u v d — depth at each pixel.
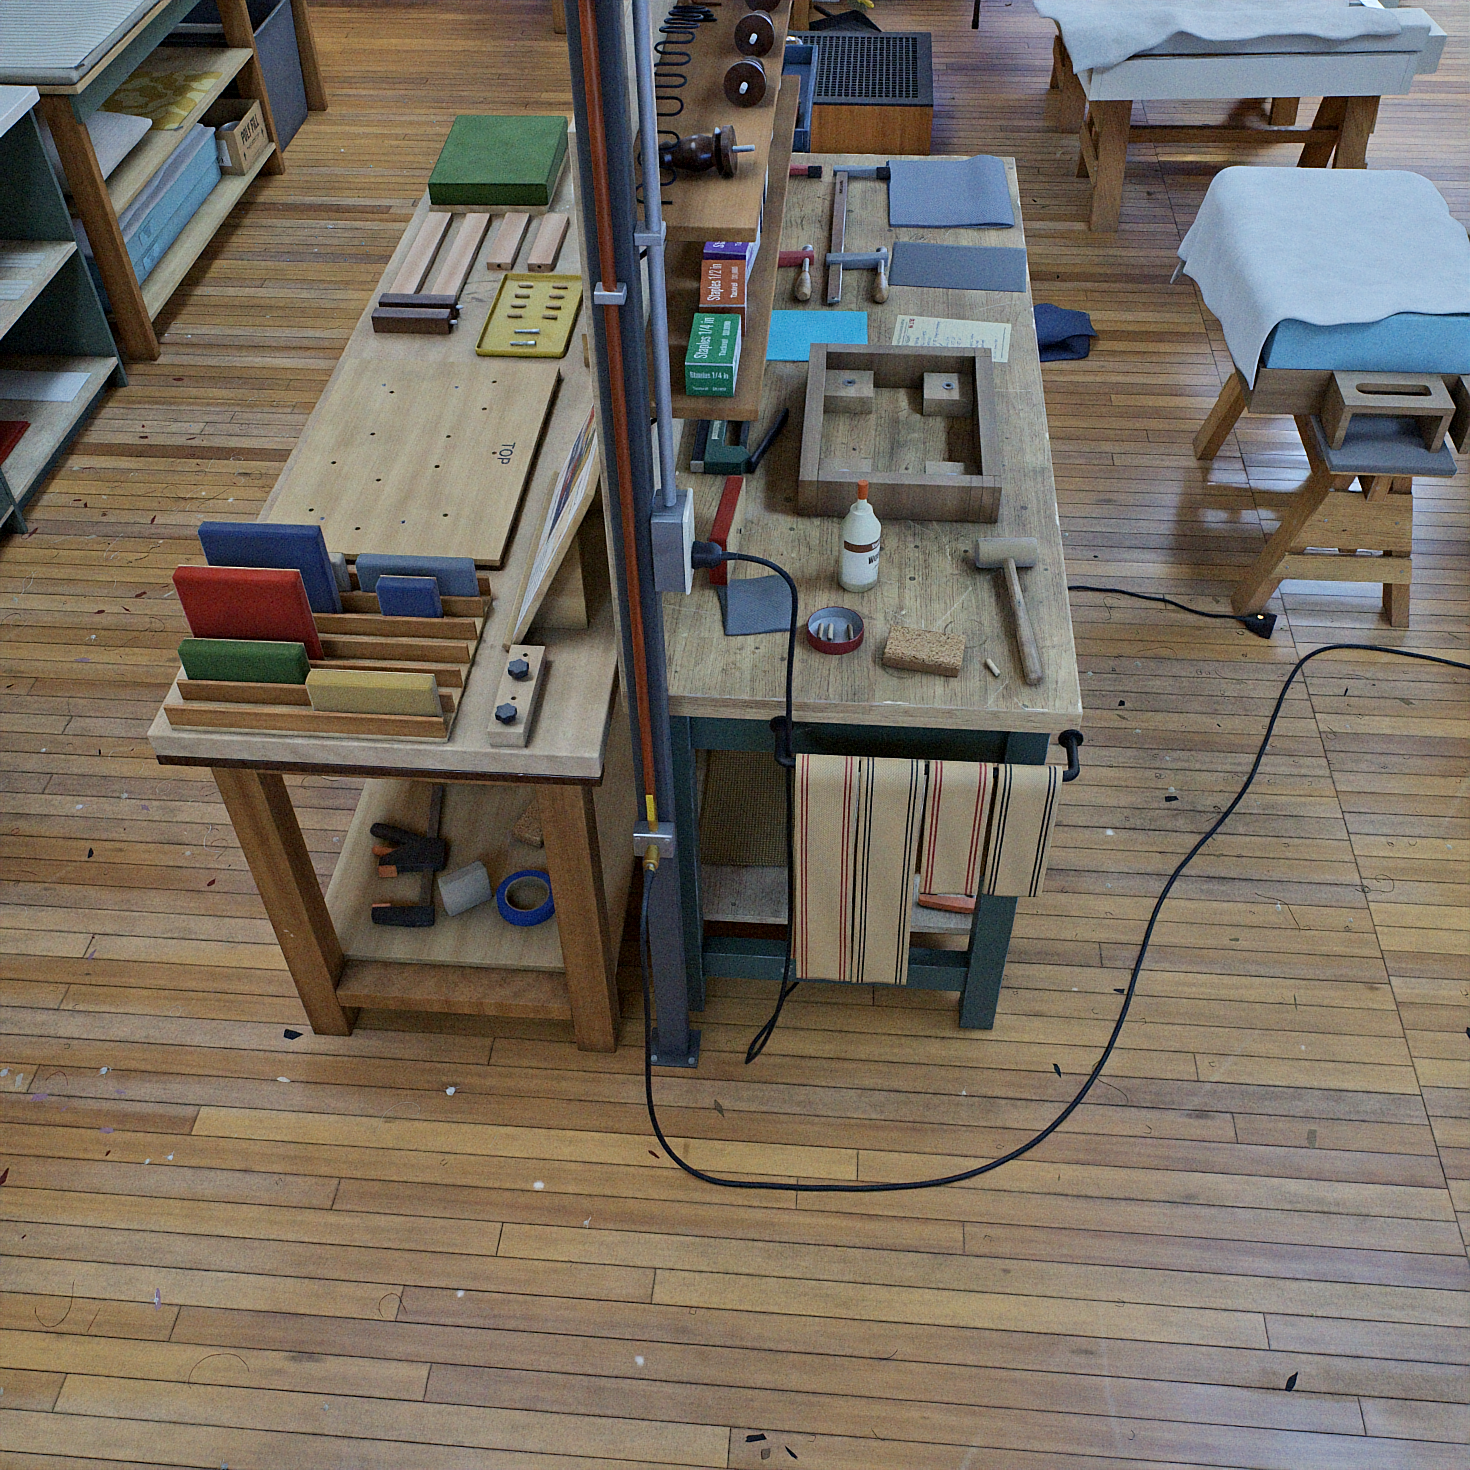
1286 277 3.103
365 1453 2.168
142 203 4.464
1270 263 3.150
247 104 5.063
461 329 2.856
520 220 3.140
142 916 2.884
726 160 1.735
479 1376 2.245
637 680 1.949
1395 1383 2.217
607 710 2.099
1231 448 3.955
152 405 4.189
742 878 2.646
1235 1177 2.457
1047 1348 2.262
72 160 3.932
